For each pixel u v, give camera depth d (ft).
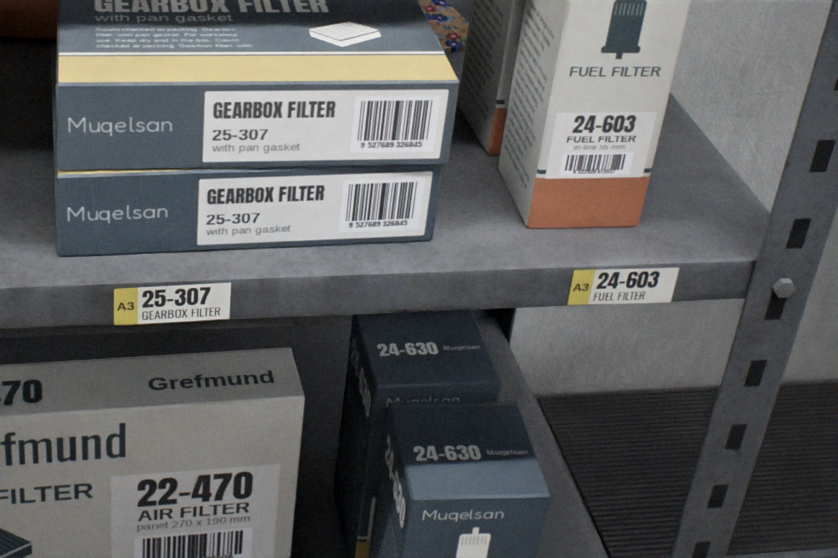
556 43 2.358
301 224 2.412
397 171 2.386
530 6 2.499
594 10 2.309
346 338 4.224
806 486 4.101
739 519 3.965
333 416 3.907
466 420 2.995
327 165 2.351
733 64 4.141
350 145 2.336
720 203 2.656
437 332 3.264
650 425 4.300
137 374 3.014
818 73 2.280
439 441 2.932
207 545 3.171
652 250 2.497
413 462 2.871
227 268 2.369
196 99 2.251
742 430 2.698
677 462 4.159
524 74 2.538
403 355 3.180
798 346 4.796
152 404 2.933
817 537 3.921
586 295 2.474
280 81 2.258
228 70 2.280
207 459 3.031
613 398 4.404
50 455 2.948
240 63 2.305
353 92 2.282
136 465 3.005
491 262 2.433
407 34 2.444
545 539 3.542
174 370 3.033
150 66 2.276
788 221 2.437
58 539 3.081
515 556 2.896
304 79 2.268
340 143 2.331
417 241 2.477
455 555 2.879
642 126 2.443
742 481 2.776
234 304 2.372
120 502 3.054
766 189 4.410
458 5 3.411
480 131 2.797
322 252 2.429
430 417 2.998
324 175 2.366
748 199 2.675
